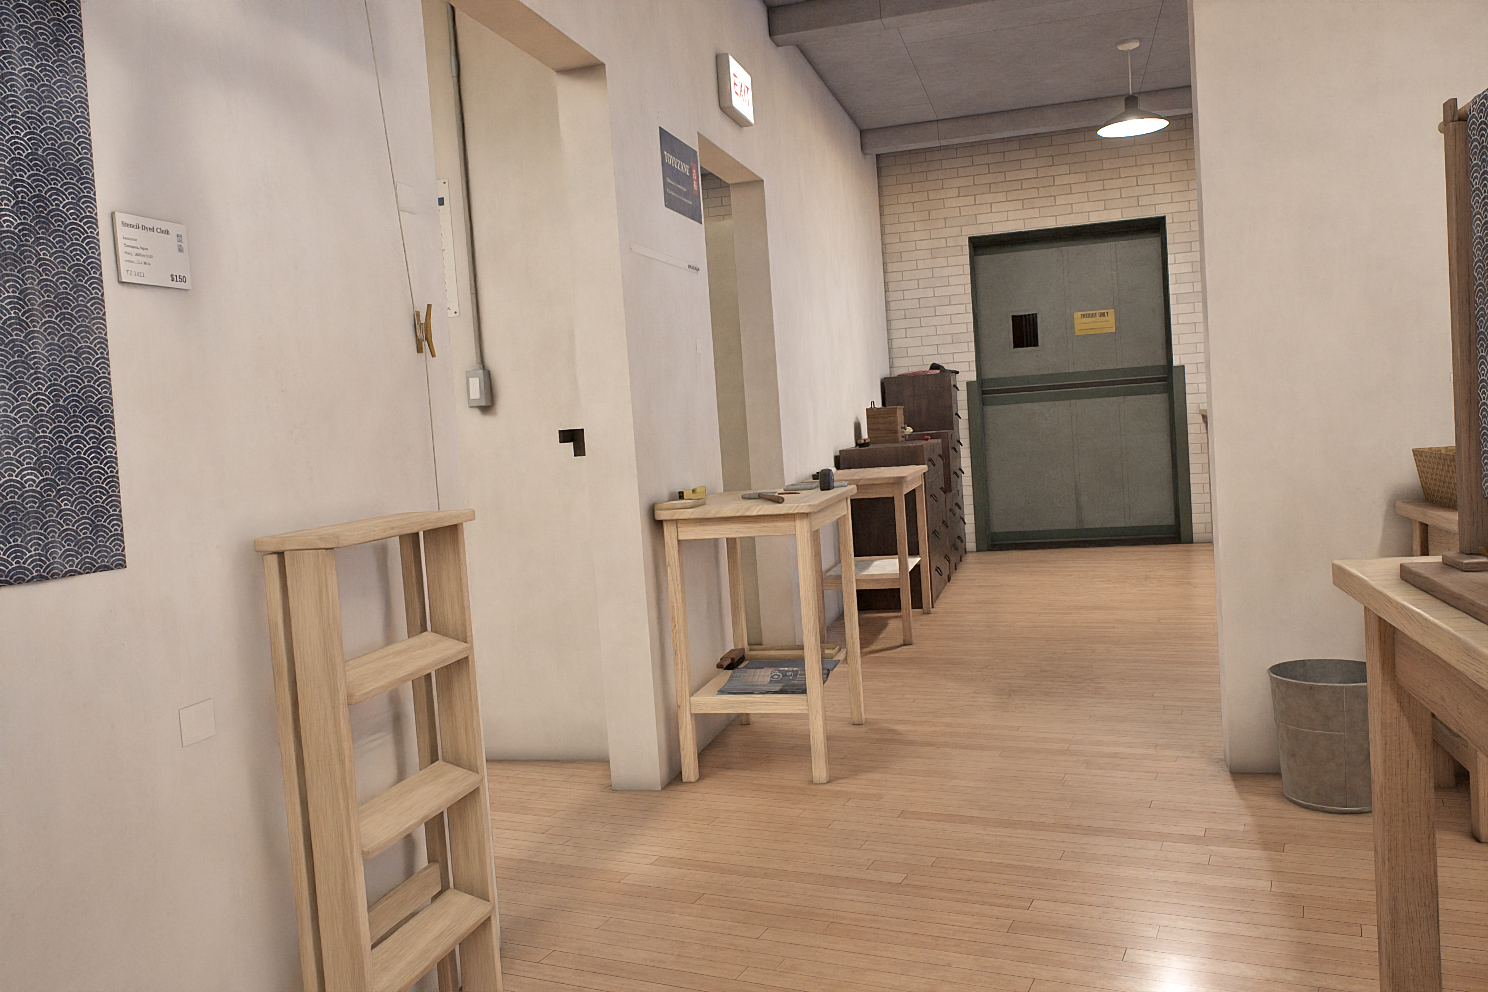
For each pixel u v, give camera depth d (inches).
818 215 241.37
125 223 60.28
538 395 145.31
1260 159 120.06
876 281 314.91
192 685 63.47
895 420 265.08
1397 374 118.25
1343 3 117.07
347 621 77.33
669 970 88.90
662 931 95.85
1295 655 122.67
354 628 78.04
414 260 87.86
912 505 239.96
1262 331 121.21
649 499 134.53
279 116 73.30
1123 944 87.87
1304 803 113.05
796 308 216.13
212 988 63.70
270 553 67.33
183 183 64.86
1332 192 118.57
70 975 54.90
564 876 109.26
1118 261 327.58
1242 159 120.50
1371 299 118.36
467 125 145.12
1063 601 237.69
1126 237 326.42
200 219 66.00
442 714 81.50
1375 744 59.52
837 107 270.43
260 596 69.18
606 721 146.16
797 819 120.21
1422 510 109.18
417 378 87.38
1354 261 118.51
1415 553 116.33
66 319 56.59
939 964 86.78
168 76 64.19
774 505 129.23
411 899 78.39
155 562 61.38
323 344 76.42
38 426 54.63
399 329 85.35
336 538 65.55
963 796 123.64
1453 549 107.26
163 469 62.28
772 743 148.99
